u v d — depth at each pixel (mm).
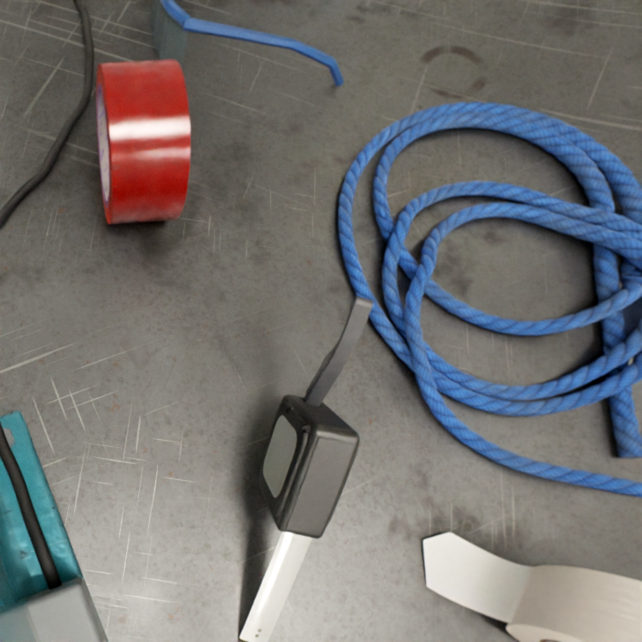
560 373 296
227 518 280
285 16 373
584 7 364
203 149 341
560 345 300
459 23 366
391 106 349
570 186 328
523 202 323
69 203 331
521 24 364
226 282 315
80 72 362
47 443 293
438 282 313
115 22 375
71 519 282
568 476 271
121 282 316
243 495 283
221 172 336
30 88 359
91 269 319
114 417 295
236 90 354
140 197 268
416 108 348
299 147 340
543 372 296
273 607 252
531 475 281
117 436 293
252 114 348
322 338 304
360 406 293
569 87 348
